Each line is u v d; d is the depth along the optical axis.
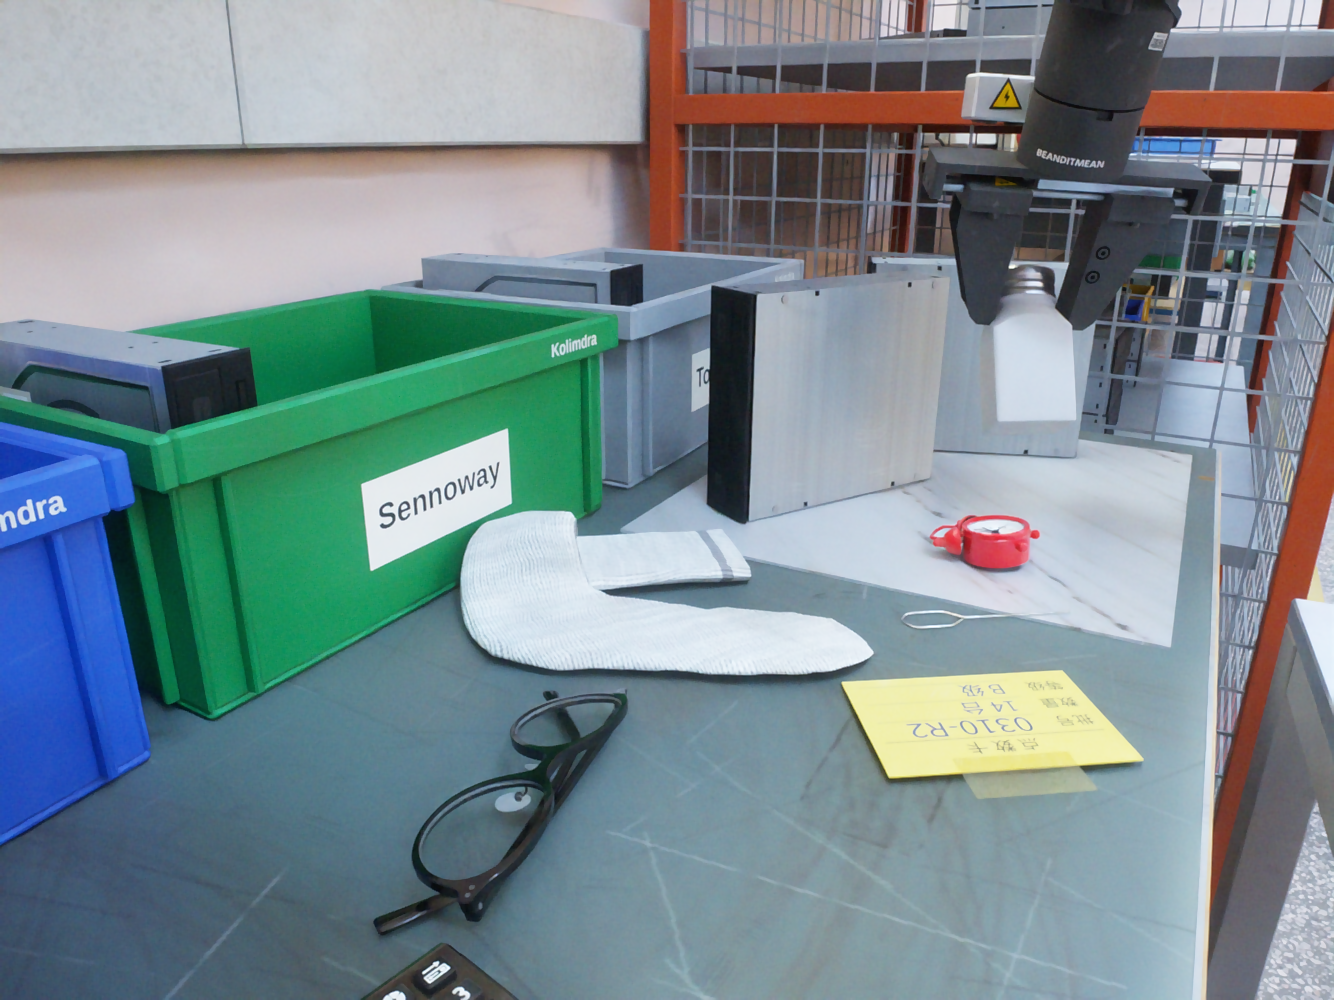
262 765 0.385
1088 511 0.649
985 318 0.571
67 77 0.535
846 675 0.454
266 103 0.652
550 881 0.326
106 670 0.363
